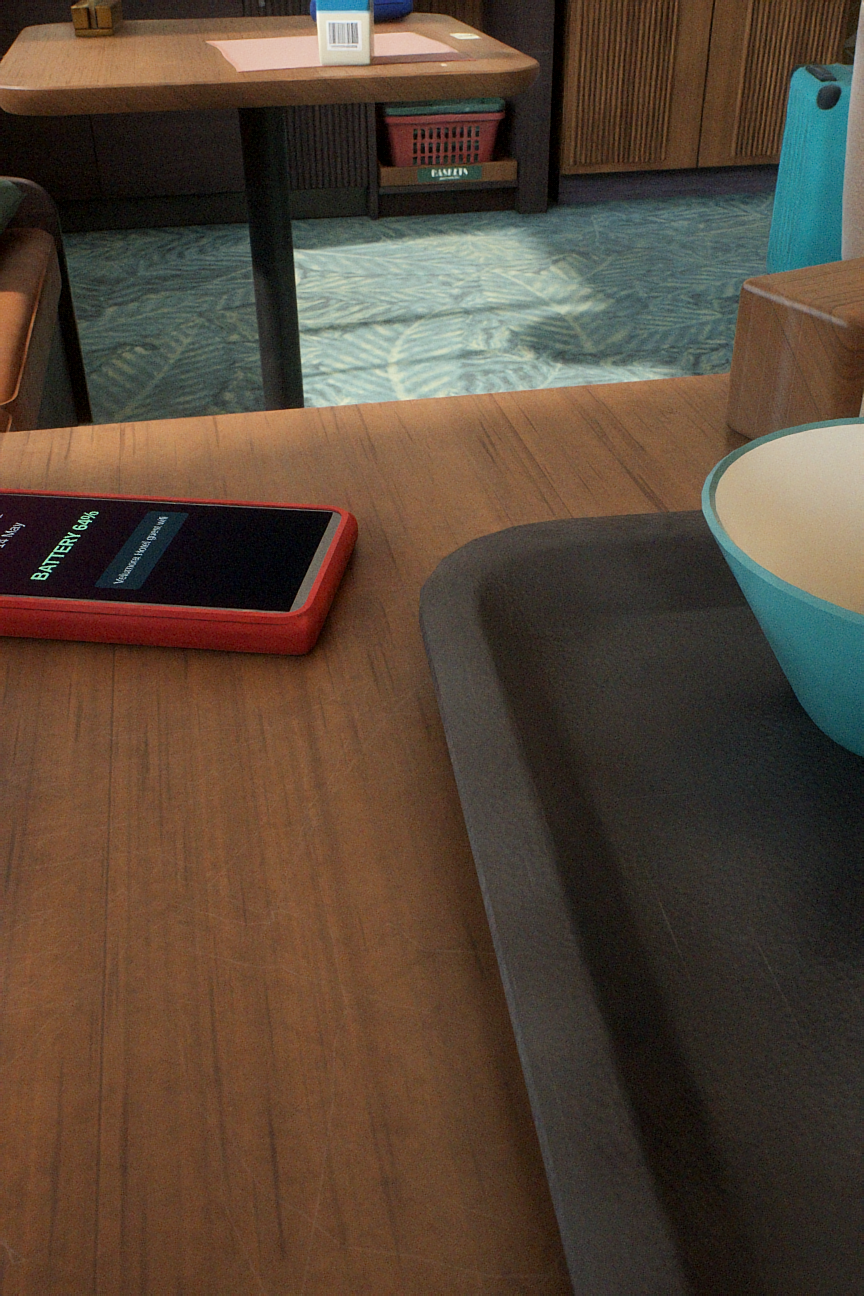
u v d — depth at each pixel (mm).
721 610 377
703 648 361
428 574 406
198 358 2746
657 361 2712
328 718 338
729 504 323
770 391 474
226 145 3585
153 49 1530
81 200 3586
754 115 3837
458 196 3824
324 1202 216
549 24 3555
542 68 3616
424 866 288
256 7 3411
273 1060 242
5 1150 225
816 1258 204
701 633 368
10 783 315
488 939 269
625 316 2978
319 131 3617
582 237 3598
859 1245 206
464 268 3334
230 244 3556
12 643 371
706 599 379
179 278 3271
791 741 323
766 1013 247
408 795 310
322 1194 218
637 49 3667
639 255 3432
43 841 296
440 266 3352
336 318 2979
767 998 250
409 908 277
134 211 3686
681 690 343
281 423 515
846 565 353
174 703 344
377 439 500
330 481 466
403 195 3788
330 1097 235
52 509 417
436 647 327
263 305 1738
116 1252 209
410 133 3693
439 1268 206
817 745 321
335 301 3093
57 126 3469
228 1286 204
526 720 310
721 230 3655
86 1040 246
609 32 3622
